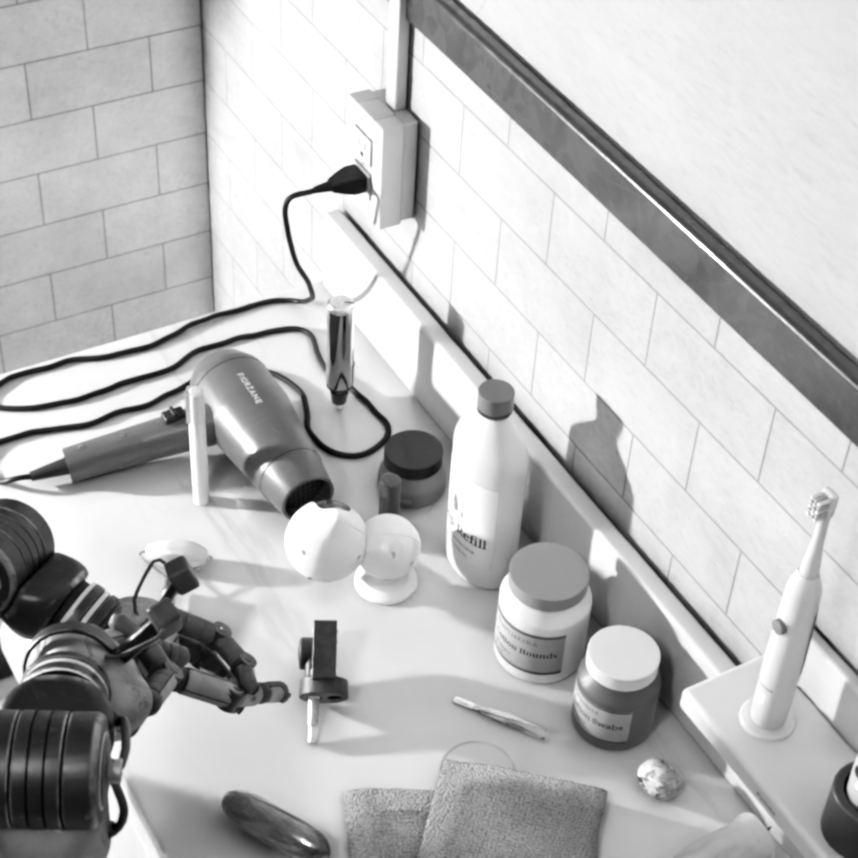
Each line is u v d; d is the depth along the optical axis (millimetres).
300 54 1860
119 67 2075
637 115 1341
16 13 1964
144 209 2224
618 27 1327
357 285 1848
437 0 1539
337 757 1462
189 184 2235
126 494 1680
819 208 1180
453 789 1431
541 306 1553
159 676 1237
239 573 1611
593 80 1381
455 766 1454
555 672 1521
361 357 1850
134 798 1427
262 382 1688
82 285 2249
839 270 1181
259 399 1669
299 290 1929
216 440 1690
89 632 1183
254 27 1952
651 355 1412
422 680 1528
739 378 1310
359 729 1485
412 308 1756
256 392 1675
